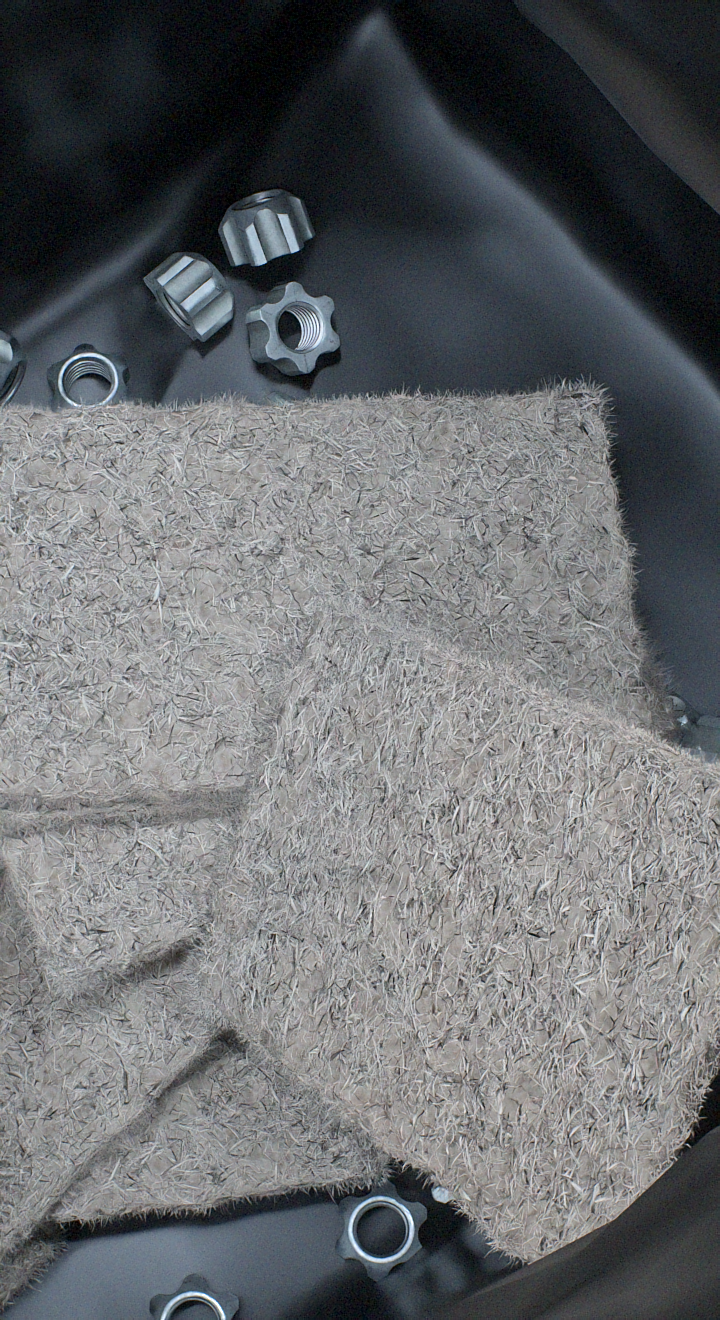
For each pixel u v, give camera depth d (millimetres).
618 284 585
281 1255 535
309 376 586
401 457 533
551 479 537
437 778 449
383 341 587
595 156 556
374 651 476
